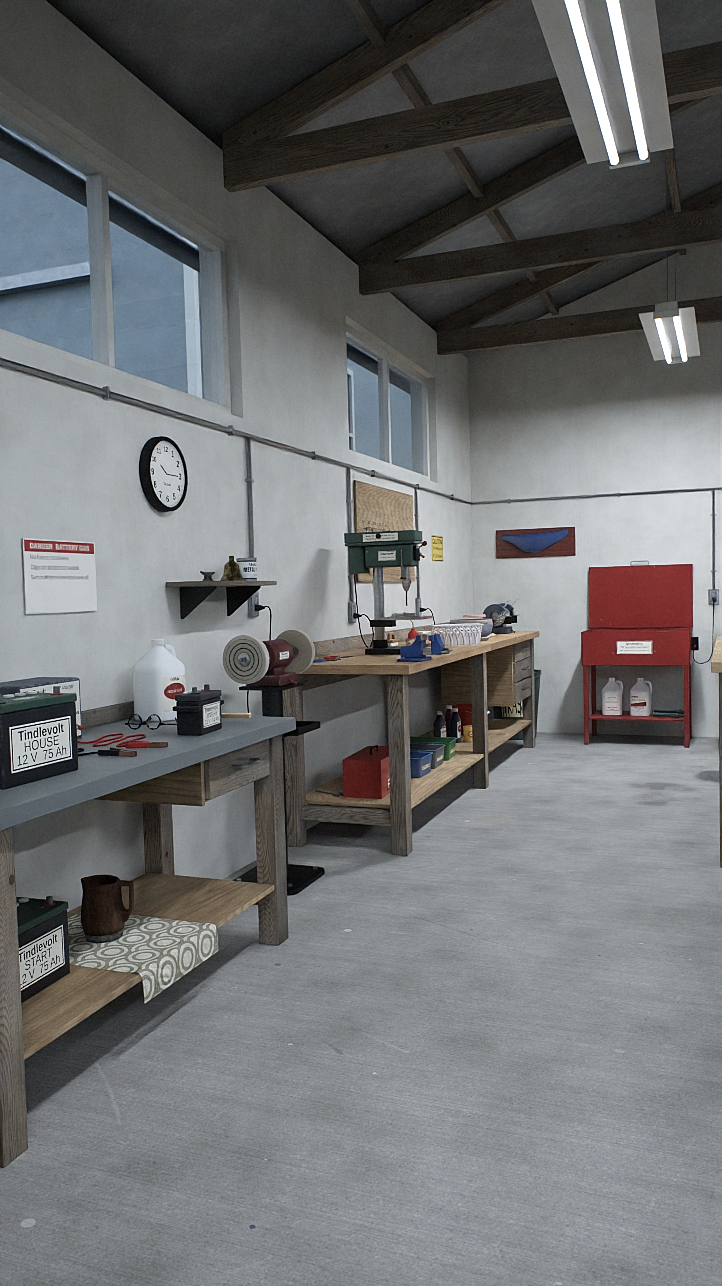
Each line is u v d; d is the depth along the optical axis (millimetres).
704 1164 2021
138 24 3423
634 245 5119
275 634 4626
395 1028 2686
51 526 3100
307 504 4985
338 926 3516
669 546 7588
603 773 6226
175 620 3791
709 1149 2074
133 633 3524
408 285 5587
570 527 7842
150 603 3628
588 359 7726
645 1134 2137
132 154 3534
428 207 5448
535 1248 1778
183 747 2773
